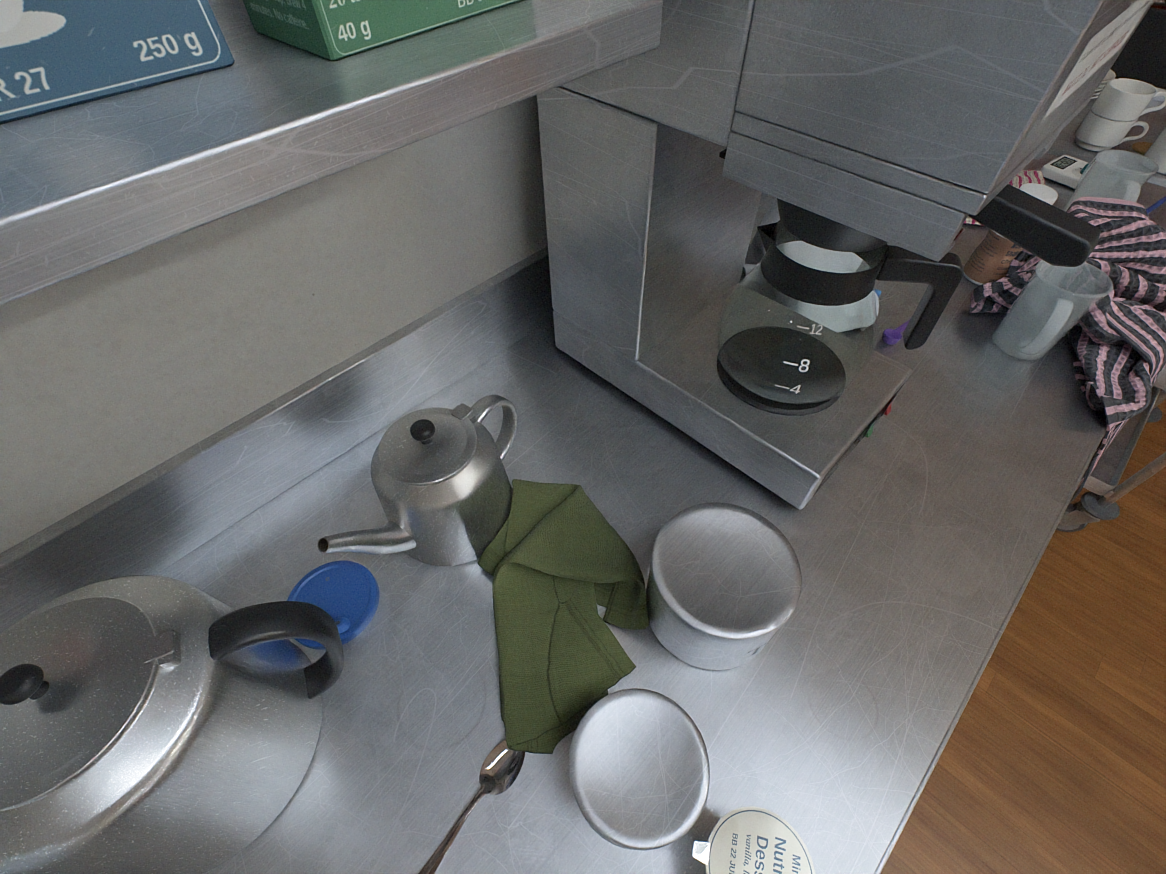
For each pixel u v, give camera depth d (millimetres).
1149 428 1770
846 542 532
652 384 593
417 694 451
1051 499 560
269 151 193
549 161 503
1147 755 1201
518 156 571
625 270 516
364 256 507
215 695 323
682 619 401
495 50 236
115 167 173
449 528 474
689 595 411
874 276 450
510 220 611
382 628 486
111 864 306
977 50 255
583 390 663
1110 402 604
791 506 558
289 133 194
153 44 208
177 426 469
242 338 467
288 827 396
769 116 339
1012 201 351
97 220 170
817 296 453
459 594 504
